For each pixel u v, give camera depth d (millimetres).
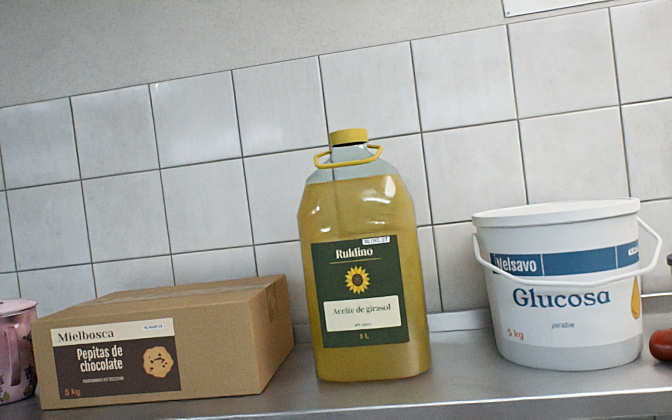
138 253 887
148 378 646
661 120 757
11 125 913
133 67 879
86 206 898
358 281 609
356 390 604
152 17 871
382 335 607
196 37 861
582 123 774
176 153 871
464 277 808
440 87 802
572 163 778
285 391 629
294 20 836
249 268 859
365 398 576
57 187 905
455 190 805
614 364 574
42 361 664
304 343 835
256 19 845
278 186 846
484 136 795
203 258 870
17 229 919
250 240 857
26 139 910
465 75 796
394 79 812
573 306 570
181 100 867
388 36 814
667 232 762
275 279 773
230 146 856
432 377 615
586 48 770
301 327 836
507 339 631
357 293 610
